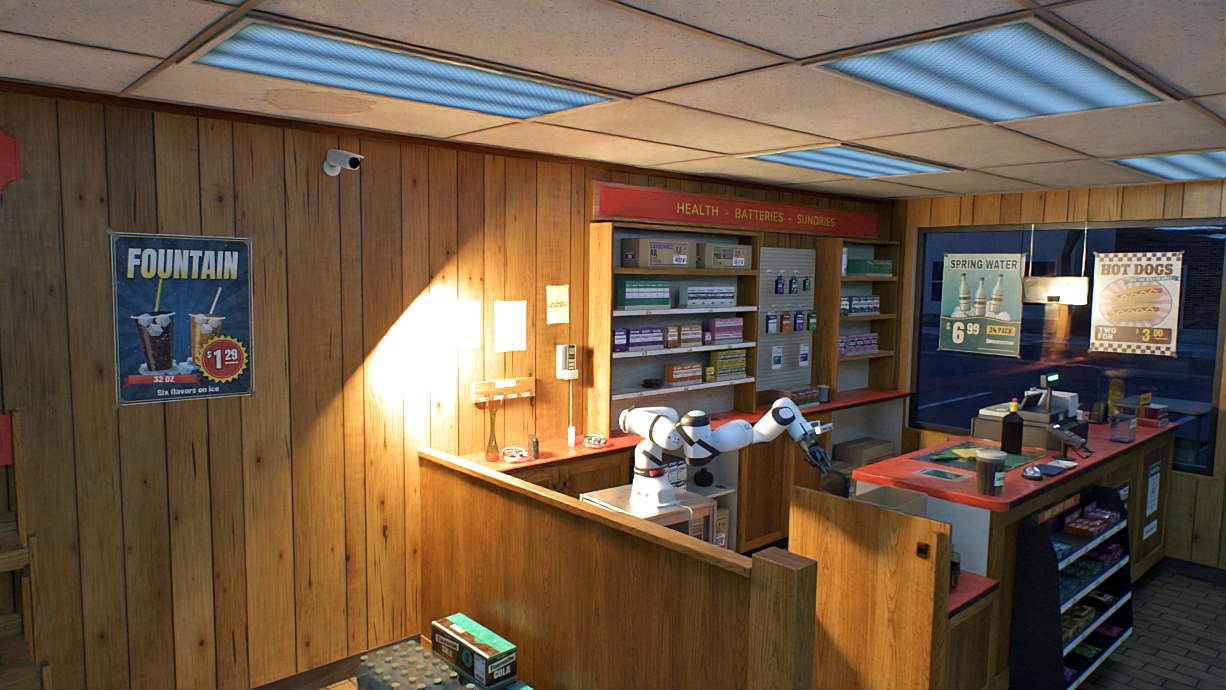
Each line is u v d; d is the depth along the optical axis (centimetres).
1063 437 370.6
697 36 191.9
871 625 293.6
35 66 229.9
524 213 386.1
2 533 254.8
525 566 301.0
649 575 250.7
